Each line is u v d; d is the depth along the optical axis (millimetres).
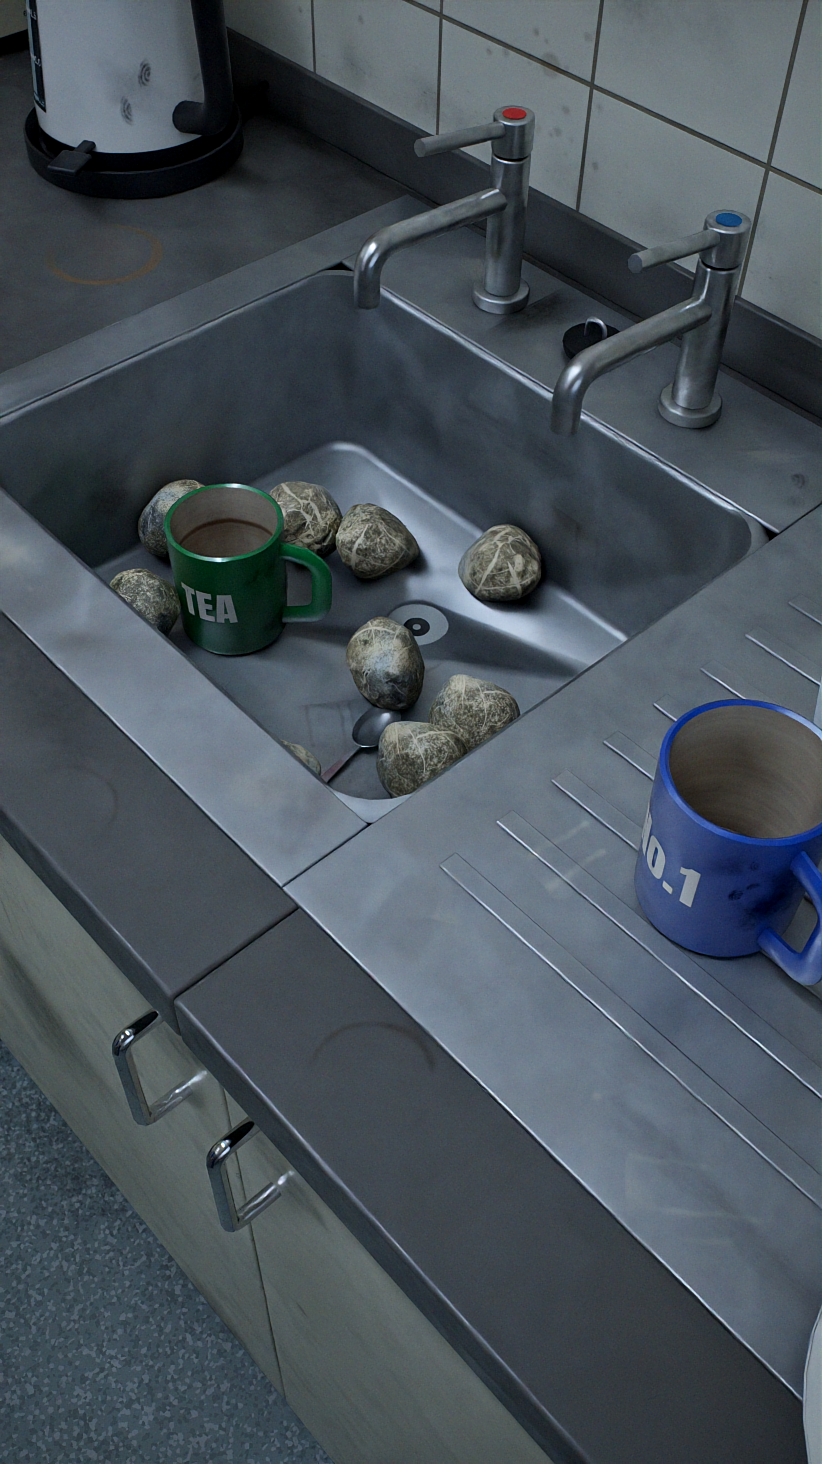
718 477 860
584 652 980
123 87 1030
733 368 942
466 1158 569
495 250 948
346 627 993
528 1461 642
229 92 1007
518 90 966
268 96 1178
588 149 946
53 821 680
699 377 870
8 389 909
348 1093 587
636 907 647
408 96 1054
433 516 1075
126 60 1018
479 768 702
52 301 986
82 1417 1335
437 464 1057
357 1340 806
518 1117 577
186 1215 1072
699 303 828
